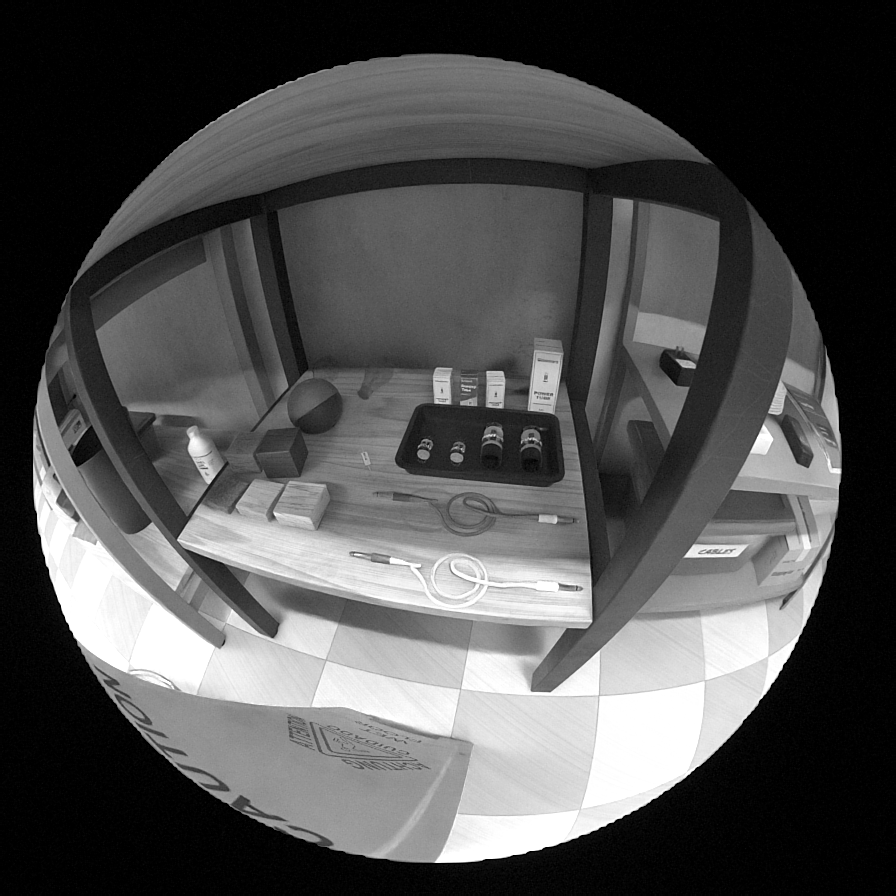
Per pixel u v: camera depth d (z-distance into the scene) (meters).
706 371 0.170
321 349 0.832
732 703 0.443
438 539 0.444
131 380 1.037
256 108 0.067
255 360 0.795
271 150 0.179
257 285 0.731
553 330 0.696
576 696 0.603
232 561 0.425
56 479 0.904
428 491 0.505
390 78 0.076
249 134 0.111
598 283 0.529
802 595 0.564
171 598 0.545
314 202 0.580
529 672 0.661
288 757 0.178
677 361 0.506
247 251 0.669
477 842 0.338
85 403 0.275
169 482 0.862
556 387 0.578
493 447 0.513
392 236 0.621
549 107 0.115
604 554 0.431
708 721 0.441
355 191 0.496
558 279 0.620
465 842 0.342
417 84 0.089
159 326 0.846
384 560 0.413
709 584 0.609
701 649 0.609
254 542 0.446
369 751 0.288
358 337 0.795
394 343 0.790
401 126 0.190
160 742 0.073
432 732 0.573
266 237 0.563
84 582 0.749
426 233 0.607
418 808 0.151
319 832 0.071
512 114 0.148
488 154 0.382
